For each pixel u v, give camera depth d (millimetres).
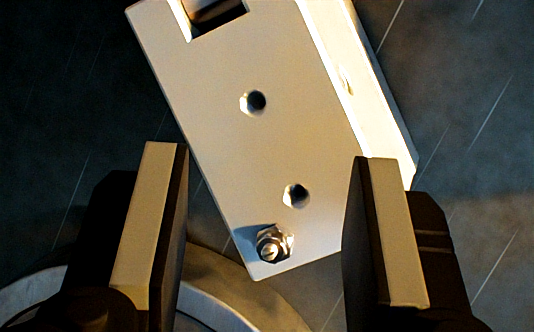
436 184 207
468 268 211
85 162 230
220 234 225
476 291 212
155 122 221
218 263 221
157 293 103
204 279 211
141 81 219
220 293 208
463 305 109
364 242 117
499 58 195
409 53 200
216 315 206
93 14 217
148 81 218
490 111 199
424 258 117
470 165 203
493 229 206
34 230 240
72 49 221
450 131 202
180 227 128
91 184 231
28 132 232
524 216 203
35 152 233
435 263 116
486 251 208
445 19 195
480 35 194
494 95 197
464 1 193
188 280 207
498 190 203
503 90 197
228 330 206
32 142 232
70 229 237
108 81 221
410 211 126
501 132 199
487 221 206
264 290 221
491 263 209
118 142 225
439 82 200
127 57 218
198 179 222
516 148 199
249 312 208
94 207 121
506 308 211
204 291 206
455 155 204
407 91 202
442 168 205
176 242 122
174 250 119
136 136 224
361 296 117
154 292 103
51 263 219
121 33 217
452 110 201
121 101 222
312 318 225
